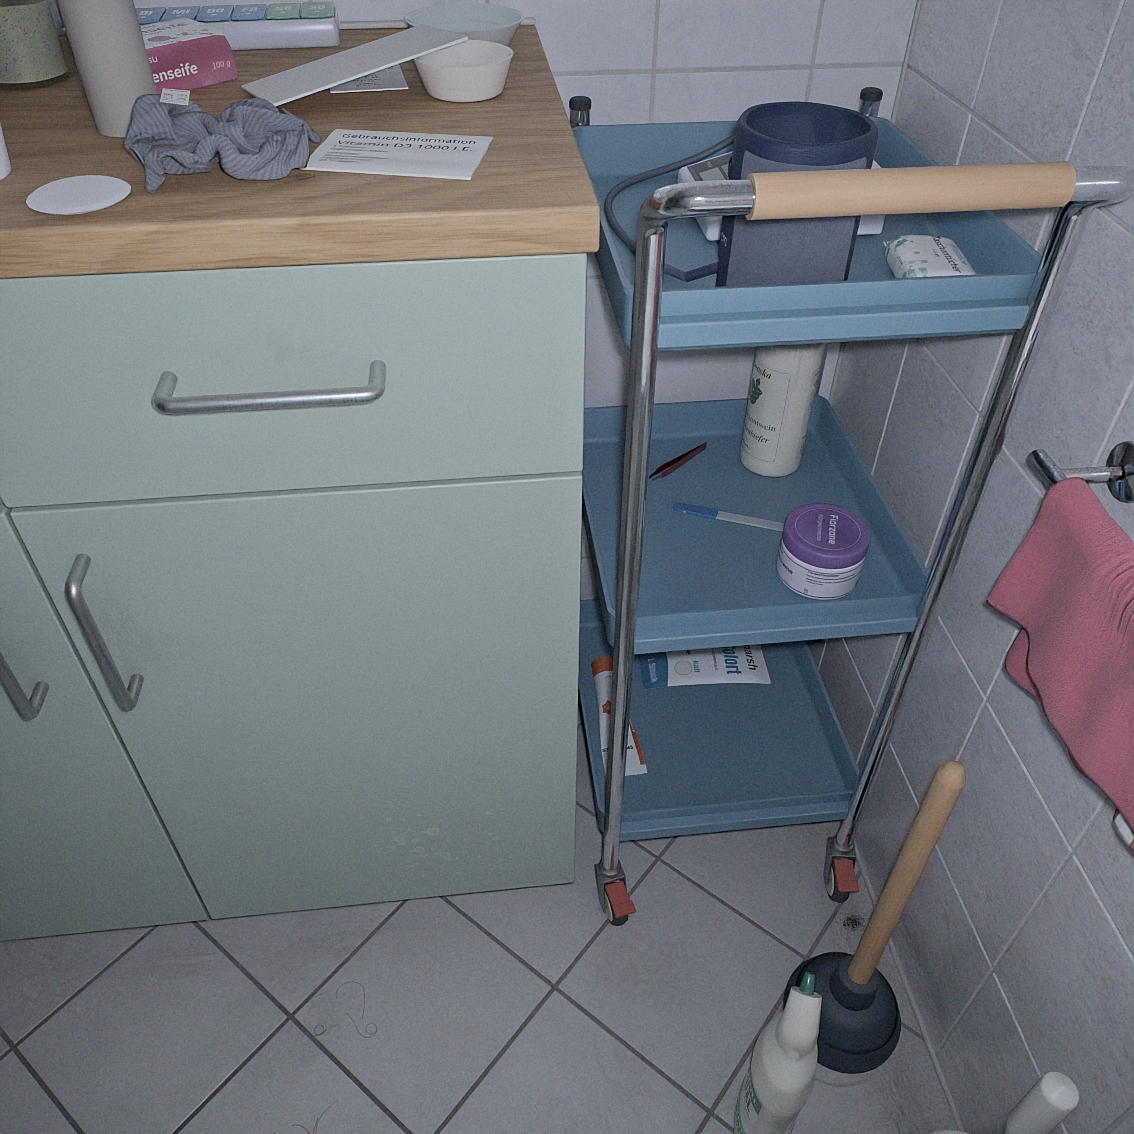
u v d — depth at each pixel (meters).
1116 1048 0.699
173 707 0.788
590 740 1.110
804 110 0.669
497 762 0.888
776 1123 0.847
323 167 0.573
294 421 0.619
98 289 0.546
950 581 0.821
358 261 0.543
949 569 0.809
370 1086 0.983
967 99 0.806
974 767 0.877
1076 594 0.590
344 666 0.778
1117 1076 0.700
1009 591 0.669
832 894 1.118
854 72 0.910
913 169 0.534
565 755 0.893
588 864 1.172
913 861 0.809
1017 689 0.796
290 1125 0.955
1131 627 0.548
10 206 0.532
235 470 0.639
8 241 0.513
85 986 1.059
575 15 0.850
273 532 0.678
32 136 0.618
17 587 0.685
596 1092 0.979
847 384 1.107
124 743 0.812
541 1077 0.990
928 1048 1.010
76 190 0.540
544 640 0.785
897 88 0.923
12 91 0.689
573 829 0.979
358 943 1.096
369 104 0.671
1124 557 0.560
